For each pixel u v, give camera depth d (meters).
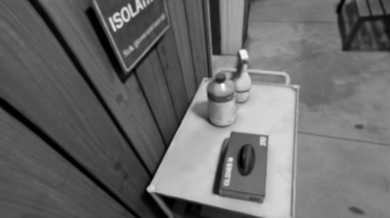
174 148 0.855
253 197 0.655
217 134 0.884
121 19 0.516
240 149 0.740
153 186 0.740
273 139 0.843
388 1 2.436
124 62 0.554
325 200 1.477
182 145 0.861
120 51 0.533
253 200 0.674
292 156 0.784
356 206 1.442
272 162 0.775
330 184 1.548
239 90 0.939
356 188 1.517
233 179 0.668
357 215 1.409
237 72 0.898
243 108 0.973
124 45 0.543
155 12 0.651
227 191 0.662
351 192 1.501
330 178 1.577
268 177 0.738
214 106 0.811
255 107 0.971
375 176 1.567
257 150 0.732
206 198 0.707
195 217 0.992
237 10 2.382
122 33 0.528
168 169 0.793
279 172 0.747
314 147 1.766
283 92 1.023
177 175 0.773
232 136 0.781
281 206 0.670
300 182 1.574
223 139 0.864
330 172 1.608
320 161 1.676
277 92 1.027
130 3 0.537
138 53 0.605
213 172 0.768
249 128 0.891
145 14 0.605
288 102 0.974
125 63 0.559
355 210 1.426
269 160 0.782
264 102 0.988
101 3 0.451
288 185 0.713
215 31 2.597
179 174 0.775
